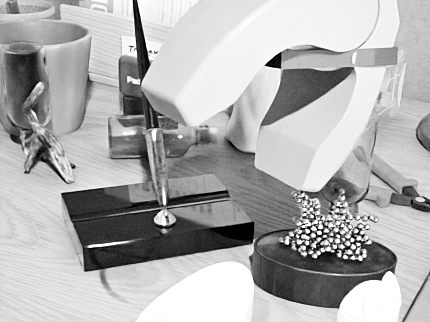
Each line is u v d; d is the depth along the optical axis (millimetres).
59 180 641
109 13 836
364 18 390
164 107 395
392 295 379
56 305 478
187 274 519
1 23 734
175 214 554
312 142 413
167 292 453
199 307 442
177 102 369
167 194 540
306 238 495
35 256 530
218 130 766
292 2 368
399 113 842
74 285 500
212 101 372
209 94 370
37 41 759
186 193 586
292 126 437
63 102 708
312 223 495
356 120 408
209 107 373
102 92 851
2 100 702
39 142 648
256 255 503
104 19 839
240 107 703
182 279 513
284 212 611
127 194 579
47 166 665
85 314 471
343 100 407
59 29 756
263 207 617
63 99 706
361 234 493
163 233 527
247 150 712
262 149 460
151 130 543
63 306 478
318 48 397
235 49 364
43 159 670
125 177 654
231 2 393
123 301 486
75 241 533
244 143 714
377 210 623
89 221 537
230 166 687
